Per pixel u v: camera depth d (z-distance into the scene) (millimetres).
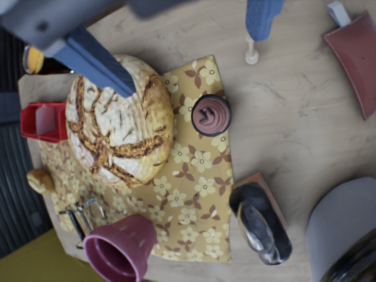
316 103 258
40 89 484
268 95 284
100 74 100
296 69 260
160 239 411
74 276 1122
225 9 280
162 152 317
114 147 319
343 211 198
